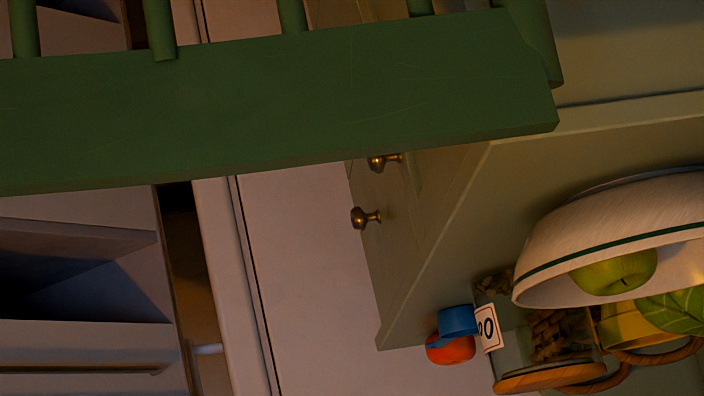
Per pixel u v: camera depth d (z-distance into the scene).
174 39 0.639
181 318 3.308
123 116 0.620
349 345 1.744
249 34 1.904
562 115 0.825
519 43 0.653
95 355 1.578
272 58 0.642
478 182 0.902
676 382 1.645
